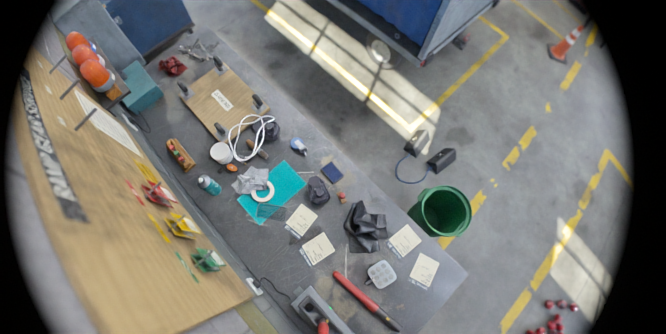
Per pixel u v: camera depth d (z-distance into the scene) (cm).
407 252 130.1
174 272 57.3
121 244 46.8
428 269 127.5
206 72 164.6
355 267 128.2
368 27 232.6
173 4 232.6
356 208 129.7
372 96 263.2
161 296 45.7
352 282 126.0
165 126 152.6
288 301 123.4
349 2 235.0
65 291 29.7
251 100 154.9
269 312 102.9
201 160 145.8
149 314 38.9
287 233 133.4
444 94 264.2
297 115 154.5
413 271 127.3
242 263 127.4
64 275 31.5
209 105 154.0
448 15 182.5
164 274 52.8
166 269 55.1
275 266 128.4
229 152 140.2
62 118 59.8
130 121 133.9
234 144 148.8
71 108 69.9
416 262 128.6
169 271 55.6
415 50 217.1
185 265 65.1
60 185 41.4
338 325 115.7
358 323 120.3
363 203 135.4
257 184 137.4
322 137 150.0
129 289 39.2
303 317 116.8
